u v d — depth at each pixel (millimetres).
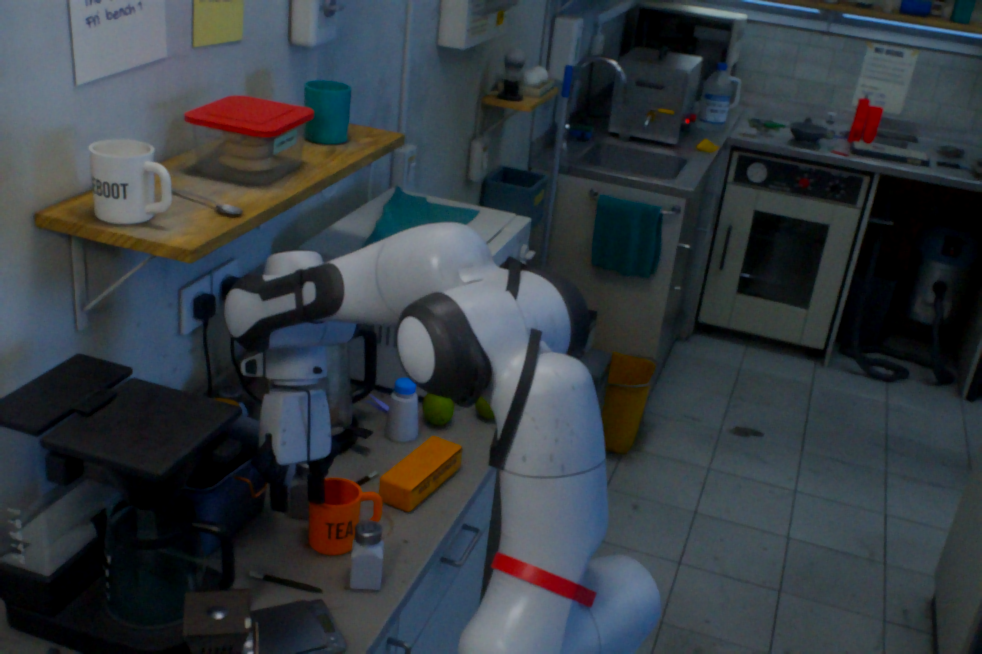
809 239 5018
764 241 5088
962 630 2721
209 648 1370
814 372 4623
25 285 1451
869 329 4879
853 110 4832
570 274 3911
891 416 4326
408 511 1784
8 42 1318
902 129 4798
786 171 4414
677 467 3789
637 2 4795
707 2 4851
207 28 1712
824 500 3701
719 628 3031
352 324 1452
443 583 1924
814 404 4346
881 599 3235
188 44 1678
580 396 1073
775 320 4675
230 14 1765
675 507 3560
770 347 4802
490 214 2370
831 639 3042
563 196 3803
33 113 1389
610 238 3731
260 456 1509
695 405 4224
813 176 4388
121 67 1531
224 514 1635
